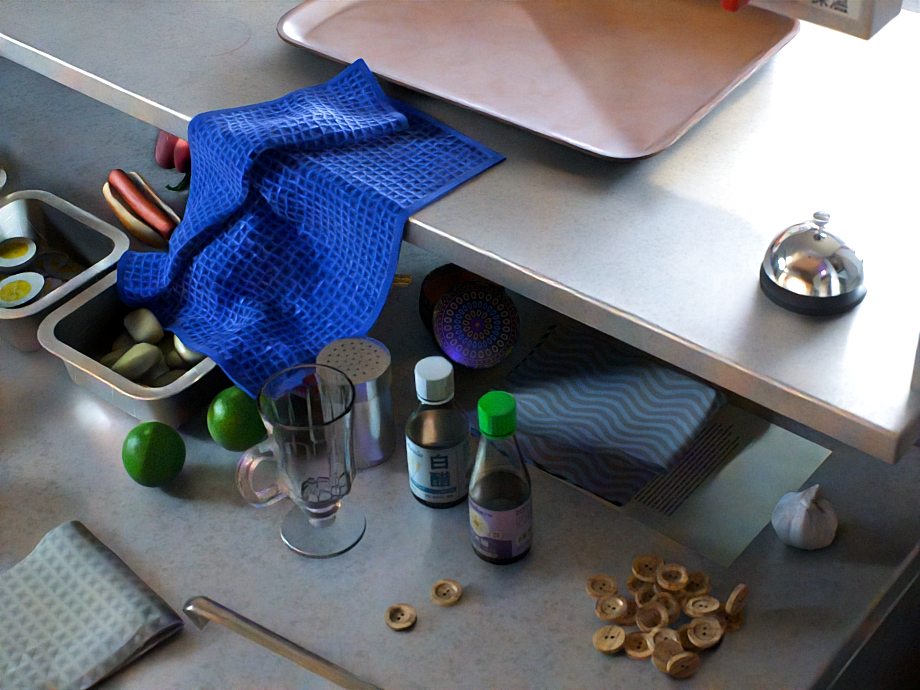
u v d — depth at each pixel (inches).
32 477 55.99
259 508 54.43
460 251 53.77
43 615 50.93
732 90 58.51
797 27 61.63
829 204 54.20
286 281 58.36
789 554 51.93
